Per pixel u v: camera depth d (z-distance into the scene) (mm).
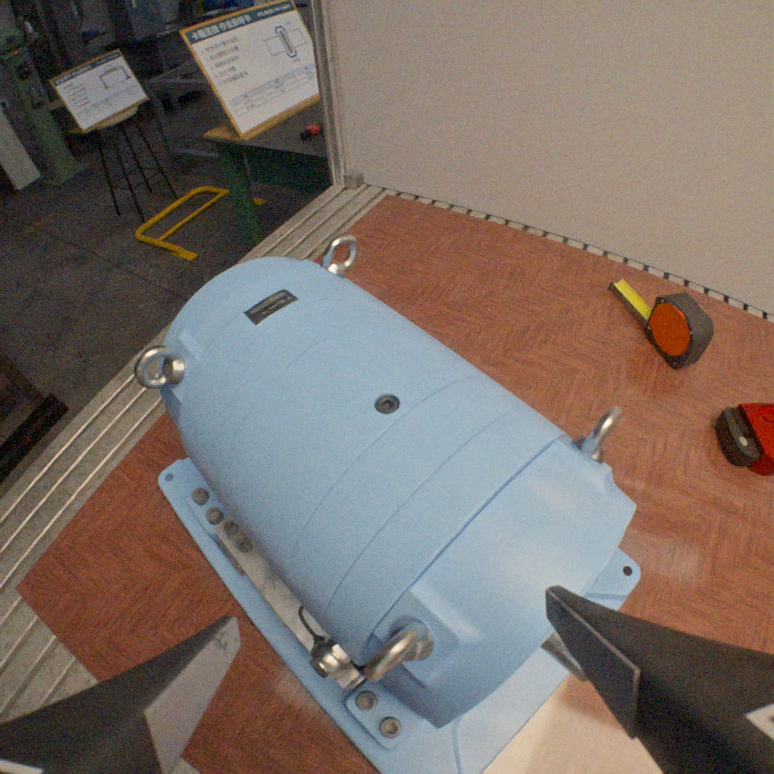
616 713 77
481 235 719
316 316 267
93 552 424
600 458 227
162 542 432
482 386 250
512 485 204
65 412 1583
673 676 65
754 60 388
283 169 1199
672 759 57
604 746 307
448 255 688
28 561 418
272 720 334
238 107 1068
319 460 220
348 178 815
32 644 364
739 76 411
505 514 195
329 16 598
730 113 449
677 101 476
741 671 60
